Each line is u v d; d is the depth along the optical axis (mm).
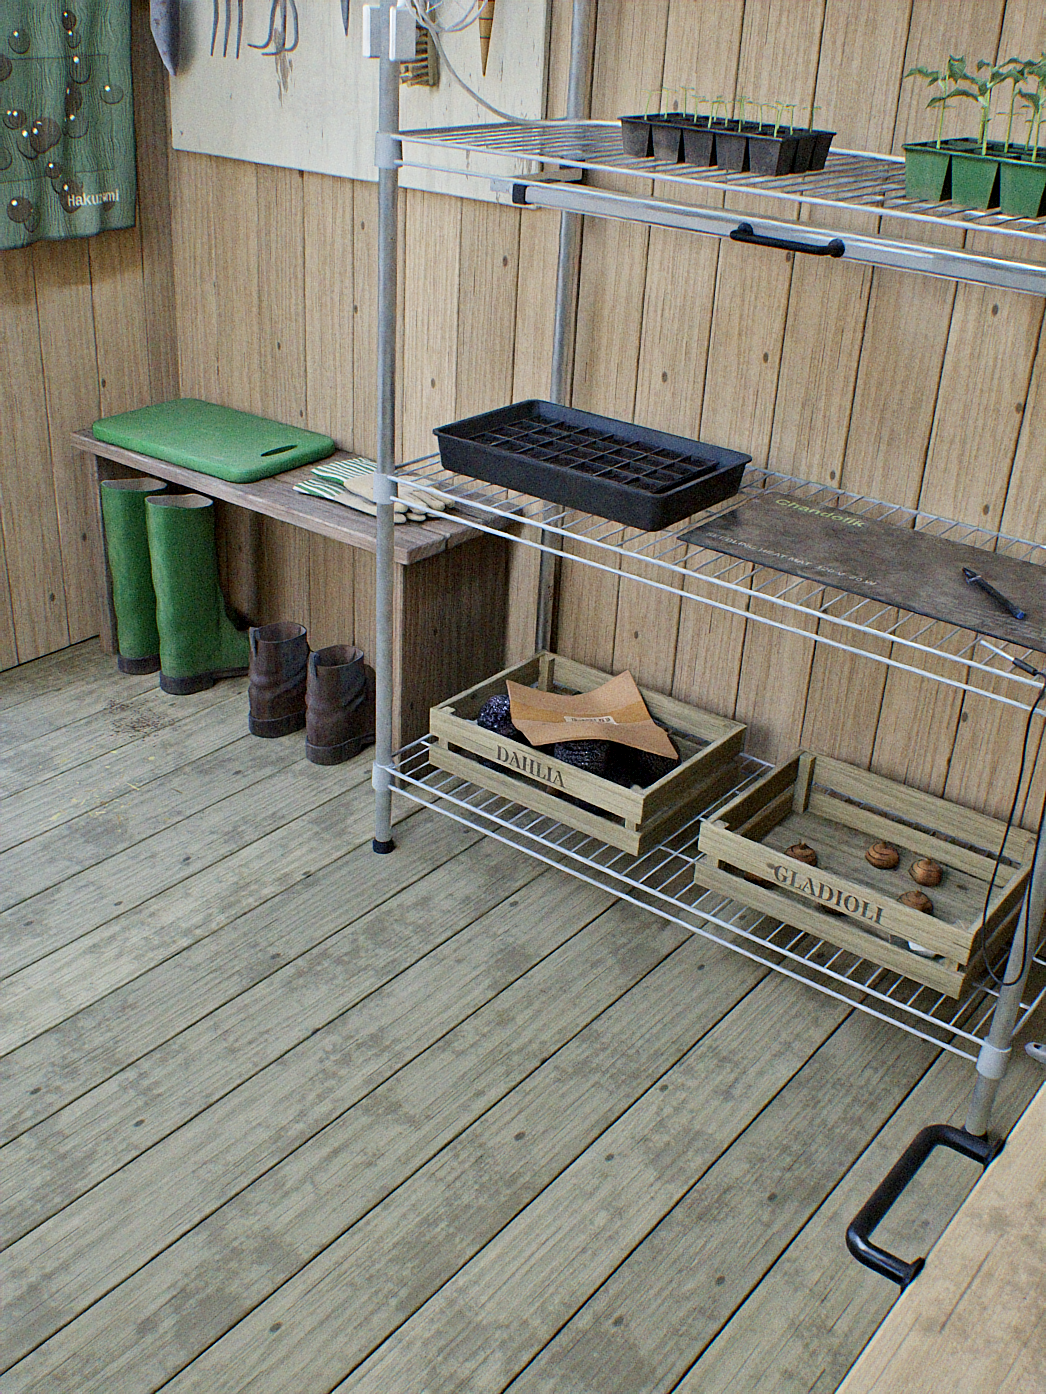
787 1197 1670
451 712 2149
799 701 2217
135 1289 1507
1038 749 2006
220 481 2439
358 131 2334
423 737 2277
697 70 1964
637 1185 1676
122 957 1998
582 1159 1708
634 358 2187
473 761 2142
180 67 2529
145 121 2595
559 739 2009
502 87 2139
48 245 2520
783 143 1584
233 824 2311
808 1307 1532
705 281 2069
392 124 1771
